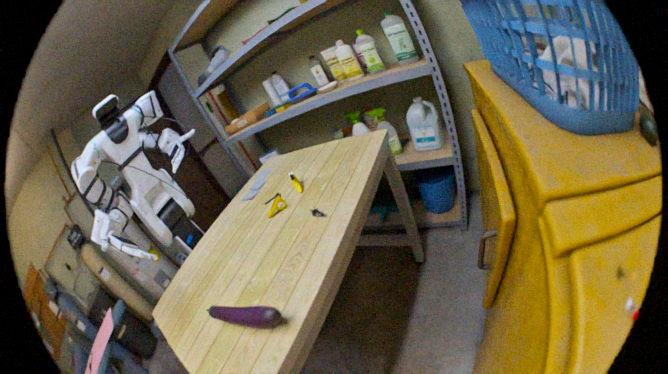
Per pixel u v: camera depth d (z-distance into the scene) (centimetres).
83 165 38.8
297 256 47.2
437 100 107.7
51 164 71.5
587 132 14.6
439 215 122.9
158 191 72.9
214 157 284.5
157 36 128.8
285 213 63.2
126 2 51.4
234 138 135.1
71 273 83.0
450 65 91.4
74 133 101.8
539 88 20.2
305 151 95.1
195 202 238.8
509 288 33.3
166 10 106.2
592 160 12.6
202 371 28.5
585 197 11.4
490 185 47.2
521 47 20.4
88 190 41.6
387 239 112.9
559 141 18.4
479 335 67.2
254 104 154.4
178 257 209.6
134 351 104.6
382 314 101.7
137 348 107.3
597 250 7.4
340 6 88.2
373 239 117.3
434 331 81.2
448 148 96.8
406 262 120.8
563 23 18.5
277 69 128.7
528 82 23.8
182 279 59.7
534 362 8.5
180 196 79.3
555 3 16.1
